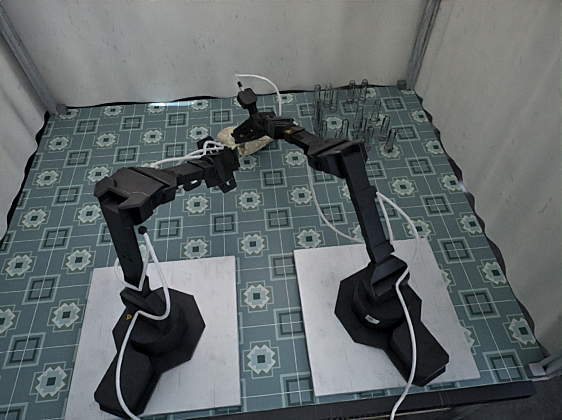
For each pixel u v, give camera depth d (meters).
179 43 1.341
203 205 1.205
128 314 0.898
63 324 0.986
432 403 0.876
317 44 1.384
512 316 0.990
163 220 1.173
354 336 0.939
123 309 0.993
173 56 1.372
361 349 0.930
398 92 1.523
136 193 0.645
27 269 1.079
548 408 1.575
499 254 1.994
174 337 0.898
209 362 0.914
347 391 0.875
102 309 0.993
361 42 1.411
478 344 0.949
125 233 0.669
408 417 1.560
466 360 0.913
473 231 1.141
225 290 1.021
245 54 1.397
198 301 1.004
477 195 1.191
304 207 1.197
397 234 1.137
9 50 1.276
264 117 1.088
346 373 0.898
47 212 1.193
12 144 1.246
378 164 1.300
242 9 1.272
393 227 1.152
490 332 0.966
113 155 1.334
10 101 1.253
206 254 1.103
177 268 1.060
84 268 1.079
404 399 0.881
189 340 0.936
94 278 1.044
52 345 0.955
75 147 1.358
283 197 1.221
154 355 0.906
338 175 0.815
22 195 1.233
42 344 0.957
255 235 1.139
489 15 1.031
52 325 0.985
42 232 1.150
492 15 1.019
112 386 0.834
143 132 1.400
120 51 1.335
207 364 0.912
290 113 1.455
